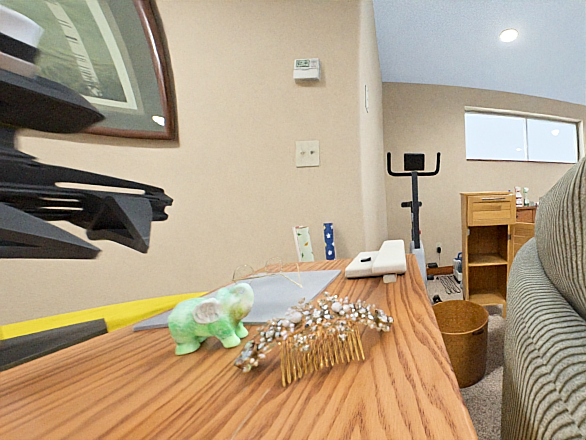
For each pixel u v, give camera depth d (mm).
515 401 293
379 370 156
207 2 753
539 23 1584
